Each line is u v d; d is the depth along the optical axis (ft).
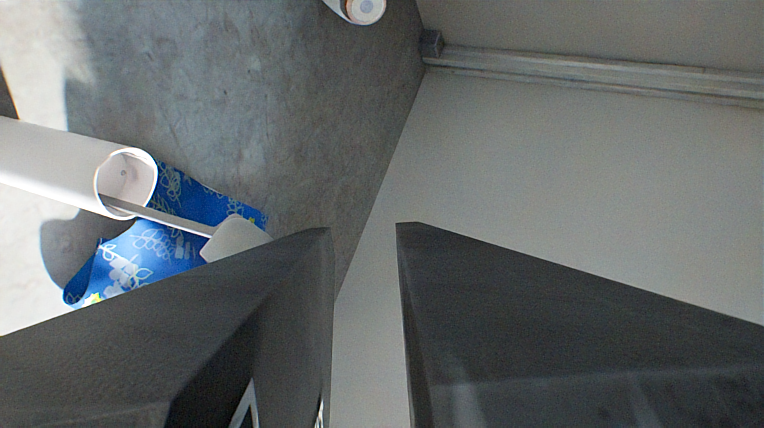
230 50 1.840
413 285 0.179
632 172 2.855
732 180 2.694
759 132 2.758
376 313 2.919
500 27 3.114
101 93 1.431
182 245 1.647
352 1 1.972
